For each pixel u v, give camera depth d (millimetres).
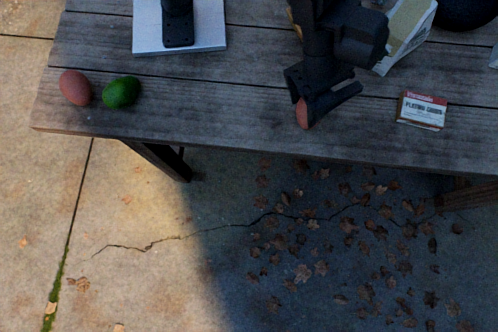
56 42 685
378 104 635
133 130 633
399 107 618
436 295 1293
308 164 1433
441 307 1282
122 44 680
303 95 513
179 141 627
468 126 620
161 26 668
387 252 1334
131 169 1446
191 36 649
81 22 696
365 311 1275
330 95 508
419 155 608
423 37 585
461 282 1302
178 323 1289
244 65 662
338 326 1274
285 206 1391
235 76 656
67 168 1454
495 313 1272
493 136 614
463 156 606
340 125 626
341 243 1349
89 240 1375
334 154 612
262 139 623
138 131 632
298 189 1404
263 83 651
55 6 1665
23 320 1305
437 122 599
